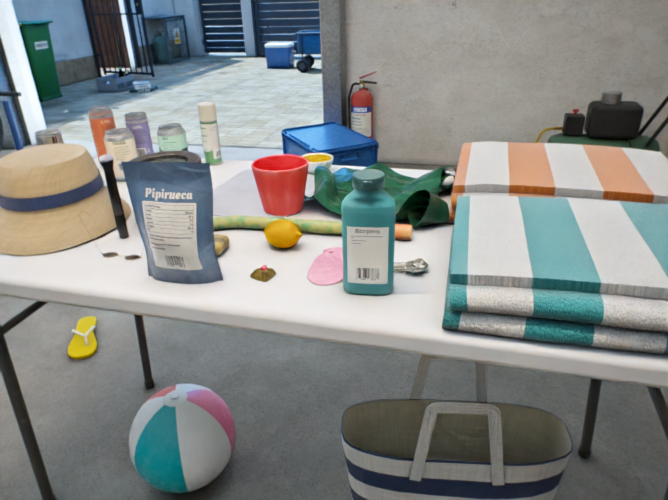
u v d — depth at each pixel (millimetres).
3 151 4337
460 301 636
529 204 825
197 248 756
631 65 3074
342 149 2915
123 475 1384
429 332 666
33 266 861
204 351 1848
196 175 727
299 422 1532
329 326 698
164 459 1198
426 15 3247
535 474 1010
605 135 2925
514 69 3248
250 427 1521
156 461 1202
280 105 5646
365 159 3015
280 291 764
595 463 1369
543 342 637
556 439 1104
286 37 9363
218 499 1310
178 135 1216
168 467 1200
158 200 745
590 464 1366
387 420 1191
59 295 810
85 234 931
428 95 3453
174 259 769
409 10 3260
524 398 1589
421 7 3234
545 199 843
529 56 3195
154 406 1257
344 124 3620
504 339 646
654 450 1400
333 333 701
